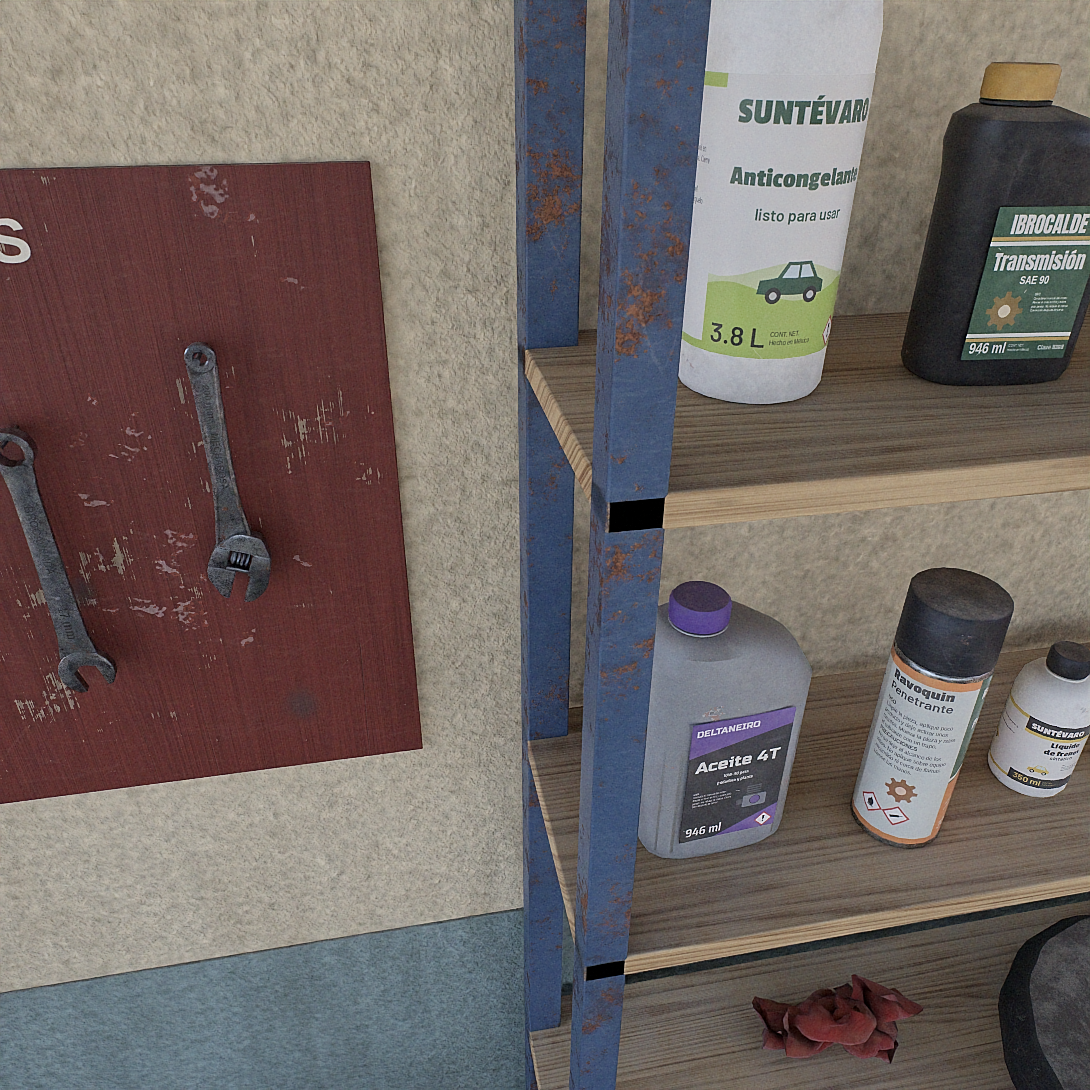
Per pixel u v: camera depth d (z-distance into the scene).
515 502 0.701
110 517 0.635
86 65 0.502
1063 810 0.696
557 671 0.726
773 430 0.466
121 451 0.612
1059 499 0.808
